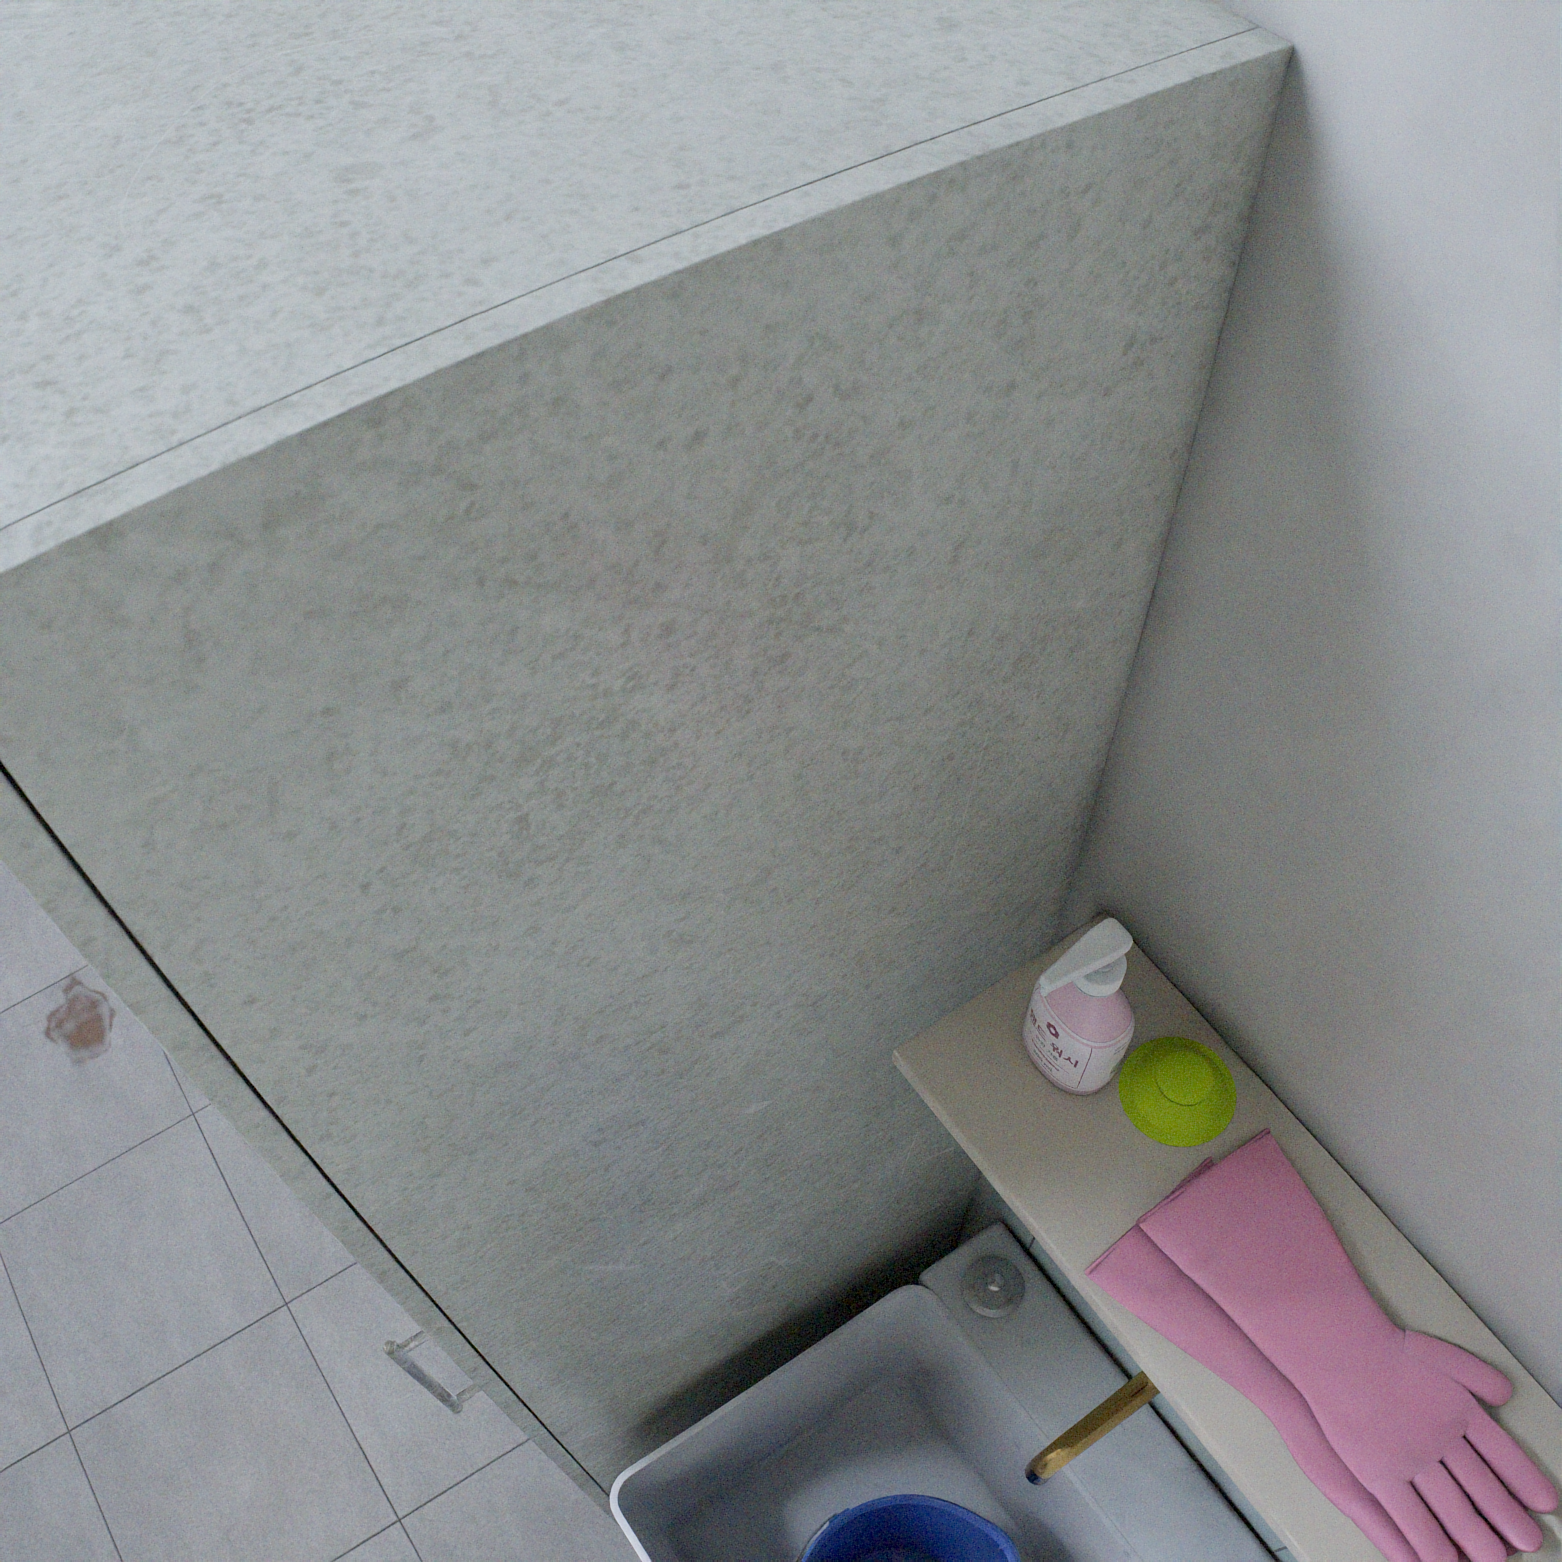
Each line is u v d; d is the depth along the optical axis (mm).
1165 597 772
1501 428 525
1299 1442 795
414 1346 1062
